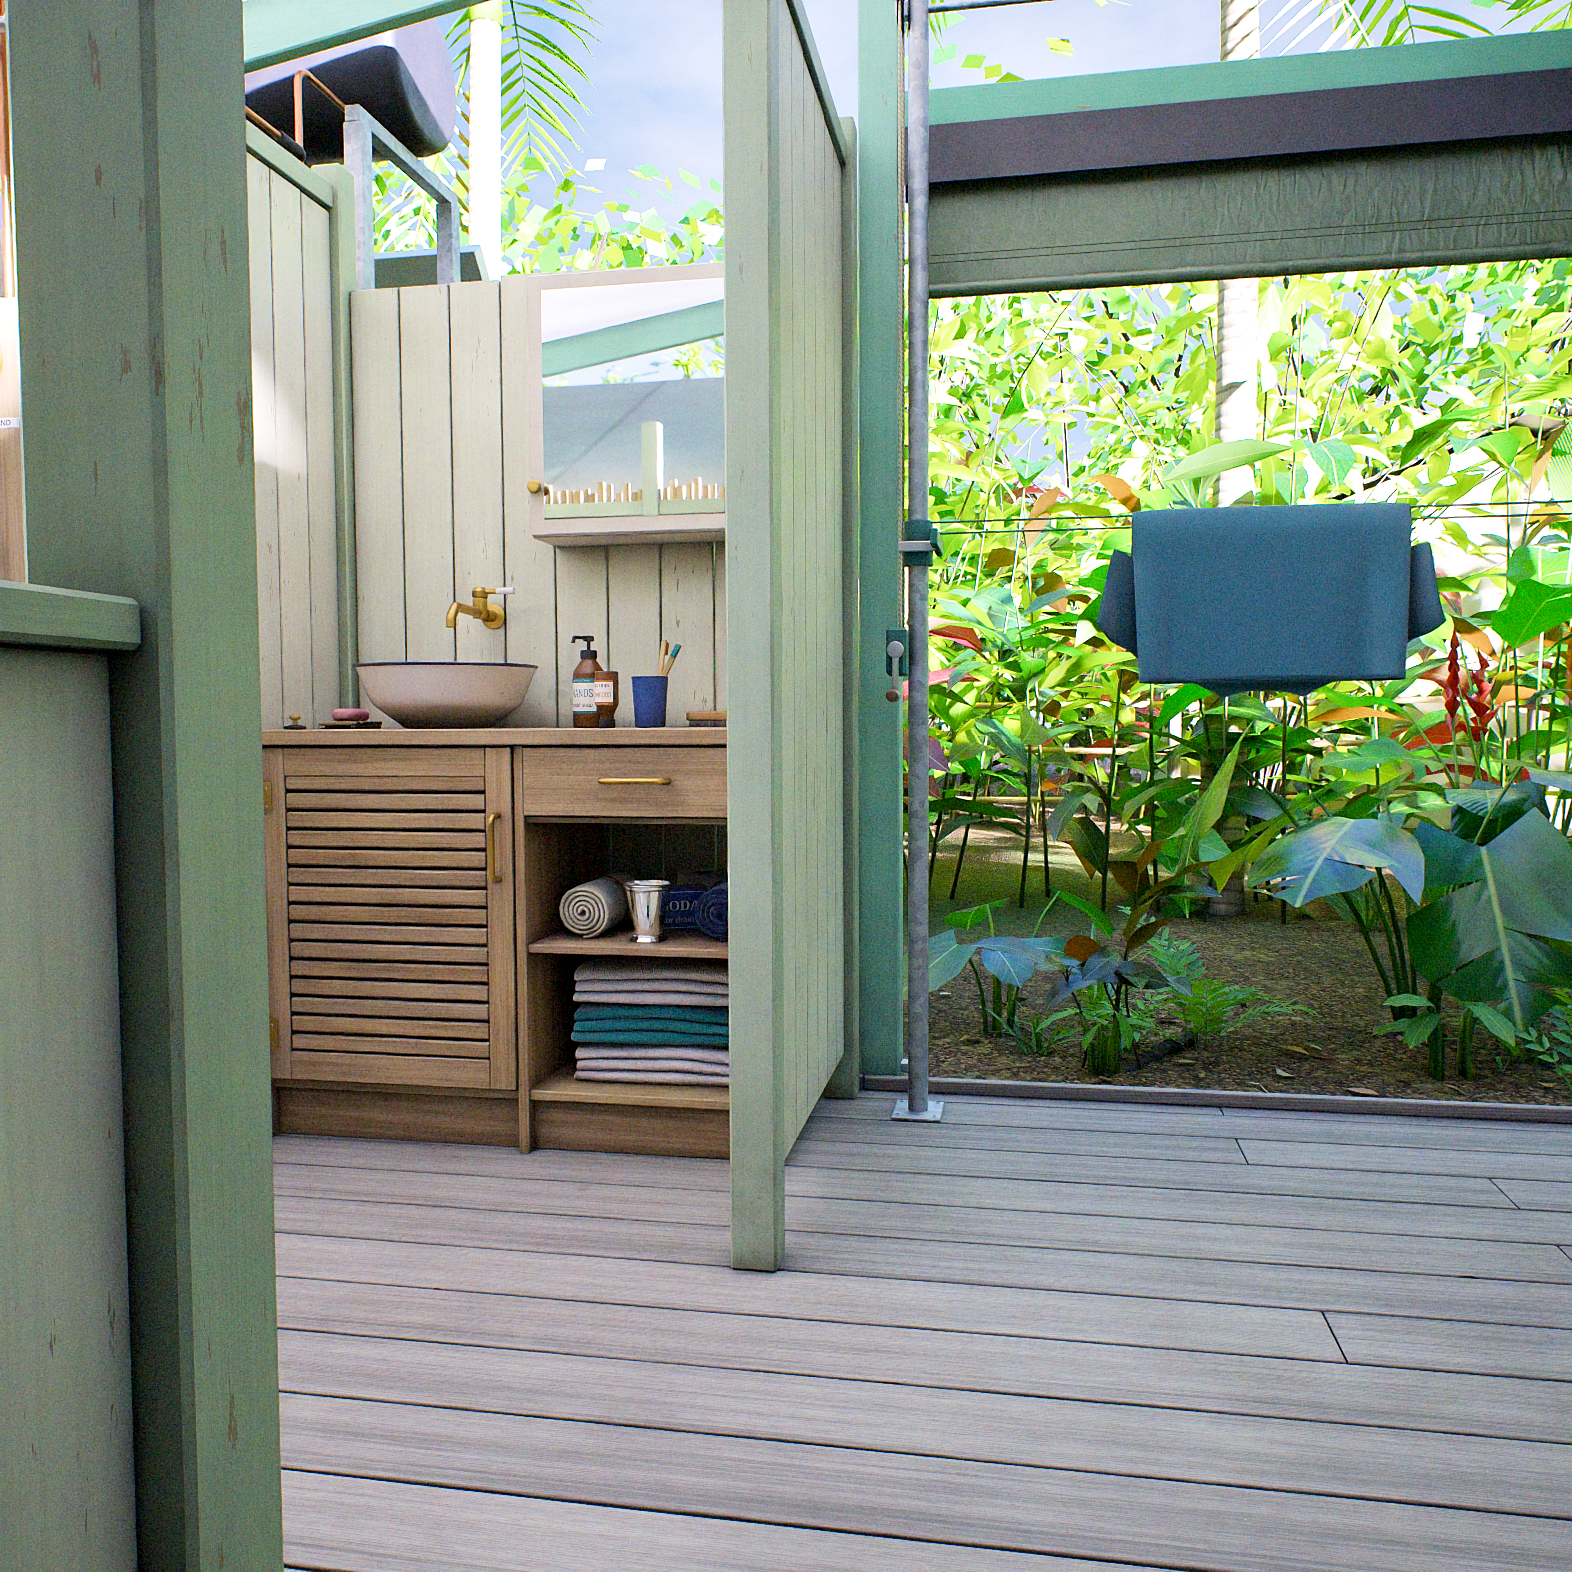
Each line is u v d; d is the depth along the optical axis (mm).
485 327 2810
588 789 2318
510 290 2795
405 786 2385
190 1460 557
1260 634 2363
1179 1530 1266
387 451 2867
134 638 531
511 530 2823
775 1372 1583
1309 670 2350
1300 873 3547
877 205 2709
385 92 3236
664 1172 2283
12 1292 488
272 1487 614
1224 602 2372
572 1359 1612
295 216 2696
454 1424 1464
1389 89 2512
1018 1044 3850
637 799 2302
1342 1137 2457
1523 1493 1324
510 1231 2021
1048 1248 1952
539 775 2334
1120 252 2659
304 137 3356
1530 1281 1828
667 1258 1916
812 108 2263
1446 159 2537
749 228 1789
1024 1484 1344
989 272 2709
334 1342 1660
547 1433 1445
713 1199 2152
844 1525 1276
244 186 587
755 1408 1495
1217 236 2623
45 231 536
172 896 544
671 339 2575
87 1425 527
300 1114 2500
